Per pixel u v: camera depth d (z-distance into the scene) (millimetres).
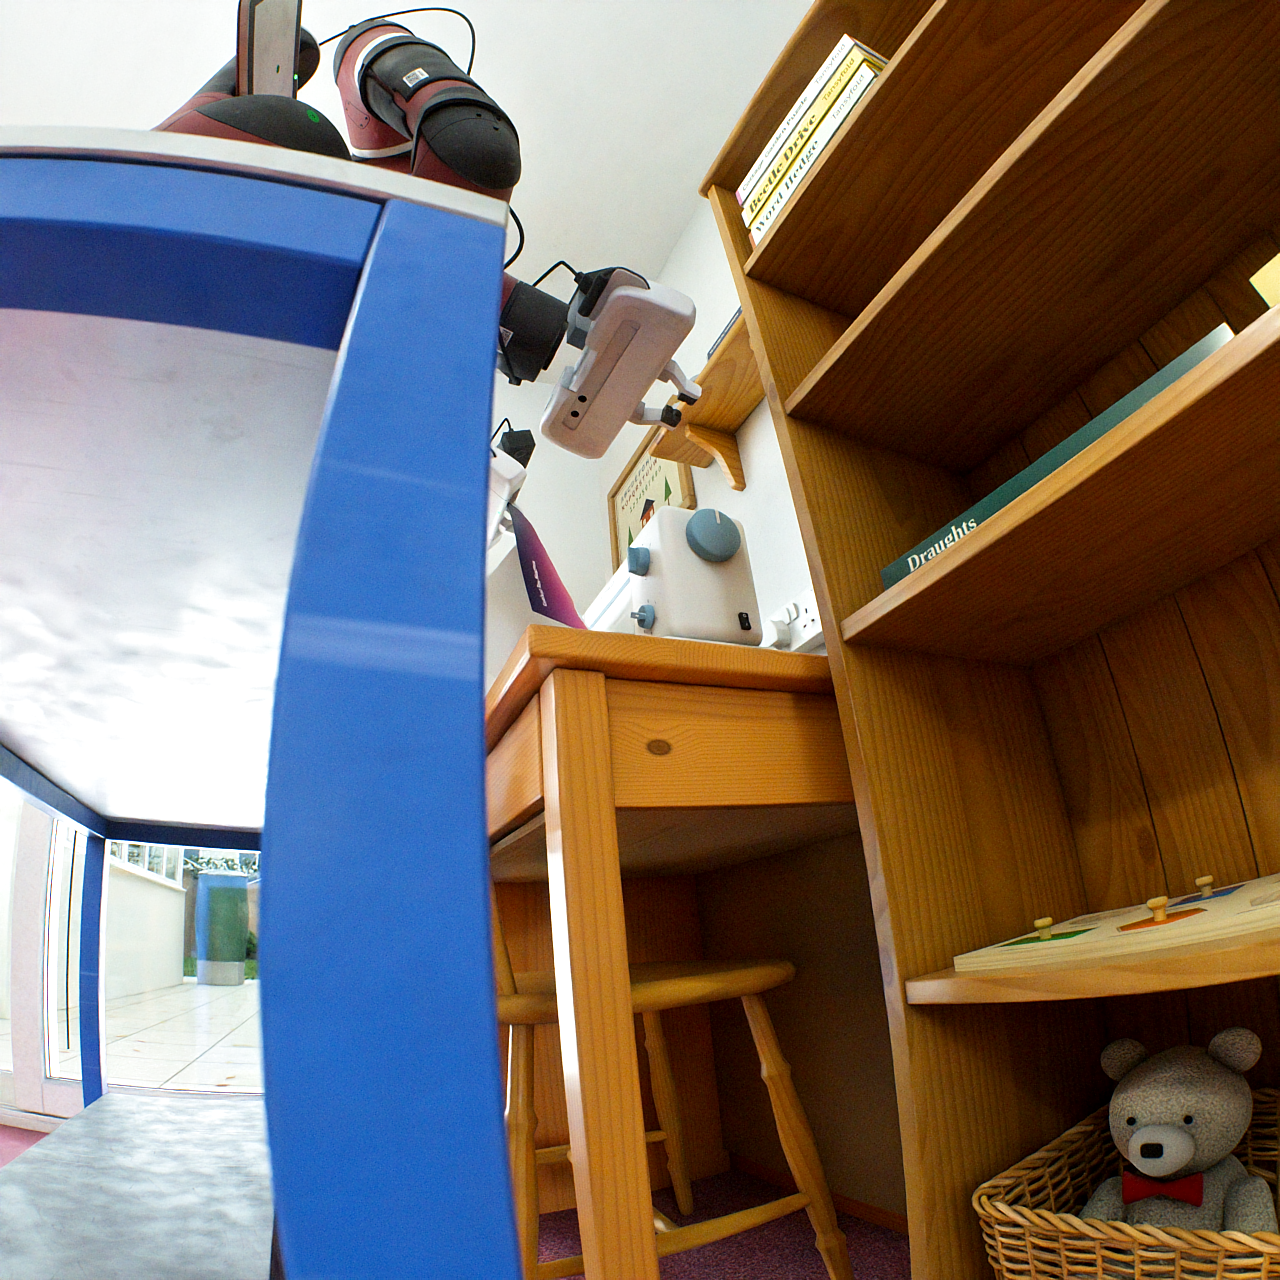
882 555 637
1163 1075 353
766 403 1278
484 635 120
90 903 847
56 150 108
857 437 702
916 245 719
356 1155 76
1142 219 422
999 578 475
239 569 317
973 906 512
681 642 567
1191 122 325
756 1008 709
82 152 113
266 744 592
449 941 96
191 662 411
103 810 849
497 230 168
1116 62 296
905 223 689
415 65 443
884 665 575
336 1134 76
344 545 112
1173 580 503
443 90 417
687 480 1534
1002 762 598
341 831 94
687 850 873
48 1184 332
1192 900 402
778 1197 910
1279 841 412
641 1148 401
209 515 272
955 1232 381
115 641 369
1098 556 452
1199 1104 320
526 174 1510
